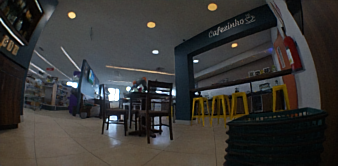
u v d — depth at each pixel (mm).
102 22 2359
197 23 2657
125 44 3630
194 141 1417
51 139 690
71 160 515
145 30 2968
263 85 3540
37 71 4598
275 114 401
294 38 561
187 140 1492
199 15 2349
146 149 1129
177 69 3699
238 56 4195
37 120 1061
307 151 92
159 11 2262
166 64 5635
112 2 1793
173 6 2108
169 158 902
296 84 1153
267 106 2885
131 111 2289
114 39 3246
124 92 10584
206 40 2869
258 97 3720
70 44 2944
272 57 3108
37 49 2345
